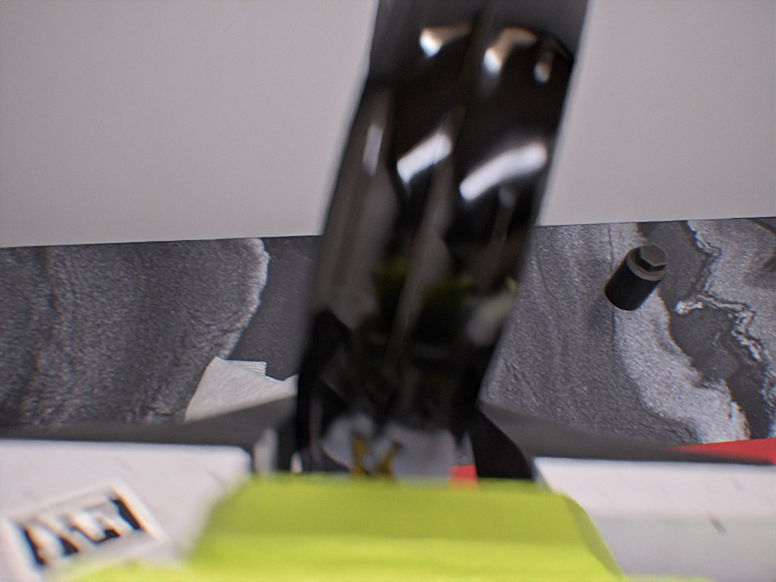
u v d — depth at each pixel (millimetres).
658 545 73
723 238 593
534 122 88
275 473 106
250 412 114
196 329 474
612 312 527
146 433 92
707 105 477
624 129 486
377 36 94
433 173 88
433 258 89
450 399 97
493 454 112
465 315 91
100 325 467
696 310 538
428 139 88
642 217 587
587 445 96
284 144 449
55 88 385
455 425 101
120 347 458
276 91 410
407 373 96
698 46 429
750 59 446
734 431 474
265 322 484
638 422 469
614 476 80
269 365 463
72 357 449
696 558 74
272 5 361
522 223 89
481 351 93
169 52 376
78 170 442
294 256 524
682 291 549
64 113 401
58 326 462
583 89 447
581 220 577
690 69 445
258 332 478
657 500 75
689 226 598
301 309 494
